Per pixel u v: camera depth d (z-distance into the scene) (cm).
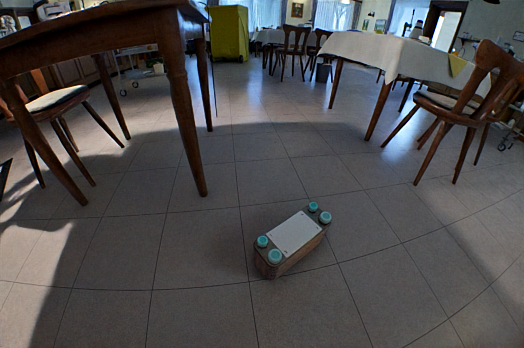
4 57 28.4
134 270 54.4
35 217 63.5
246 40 397.1
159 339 39.8
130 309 44.6
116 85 265.2
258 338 42.7
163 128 135.4
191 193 84.7
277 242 53.1
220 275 56.7
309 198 85.4
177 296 50.0
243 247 65.3
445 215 77.0
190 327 43.6
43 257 50.4
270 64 285.8
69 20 27.8
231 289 53.4
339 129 144.5
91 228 64.5
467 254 59.1
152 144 117.1
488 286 46.8
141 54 575.4
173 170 97.0
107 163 99.4
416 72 89.7
